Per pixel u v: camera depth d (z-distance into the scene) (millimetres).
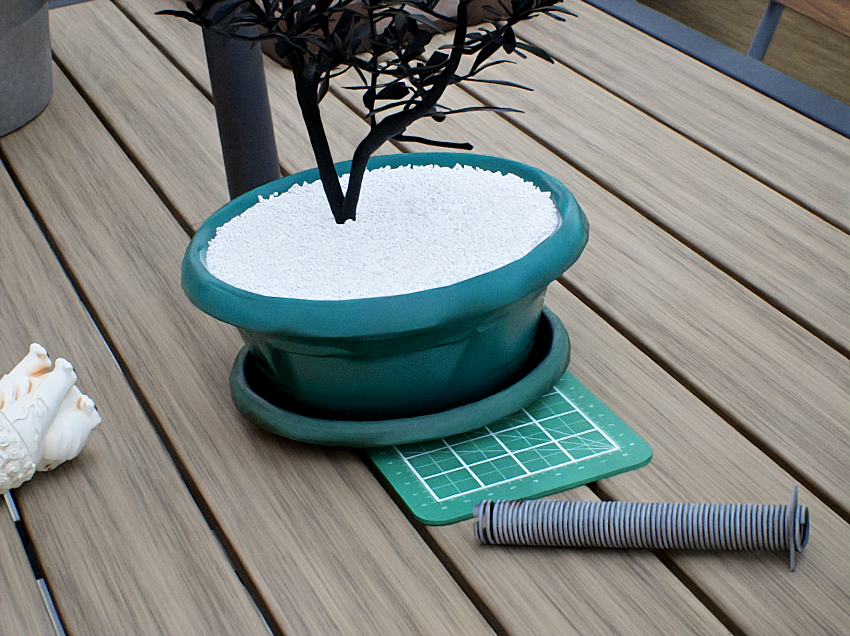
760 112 1481
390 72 983
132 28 1903
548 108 1545
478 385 1064
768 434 1035
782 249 1247
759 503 973
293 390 1073
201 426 1121
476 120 1540
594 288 1228
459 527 987
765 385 1085
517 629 900
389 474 1039
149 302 1292
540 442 1051
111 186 1503
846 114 1454
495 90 1601
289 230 1100
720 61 1600
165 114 1648
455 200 1107
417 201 1114
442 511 997
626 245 1283
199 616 941
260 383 1130
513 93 1588
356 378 1042
